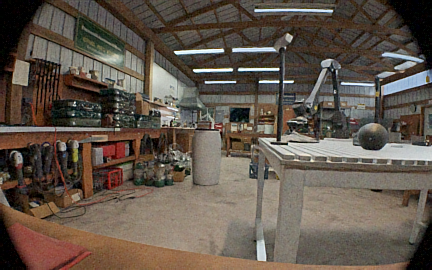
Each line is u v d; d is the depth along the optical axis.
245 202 2.530
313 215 2.145
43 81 2.083
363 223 1.899
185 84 7.485
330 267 0.172
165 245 1.510
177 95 6.741
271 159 0.674
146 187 3.034
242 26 4.383
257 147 4.260
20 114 1.913
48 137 1.856
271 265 0.179
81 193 2.339
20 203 1.614
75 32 2.688
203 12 4.514
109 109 2.993
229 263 0.182
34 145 1.600
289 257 0.436
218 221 1.971
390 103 7.334
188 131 6.004
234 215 2.126
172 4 4.202
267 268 0.175
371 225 1.841
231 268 0.175
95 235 0.216
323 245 1.532
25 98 1.943
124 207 2.213
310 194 2.914
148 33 4.491
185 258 0.188
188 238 1.632
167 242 1.554
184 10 4.534
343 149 0.611
